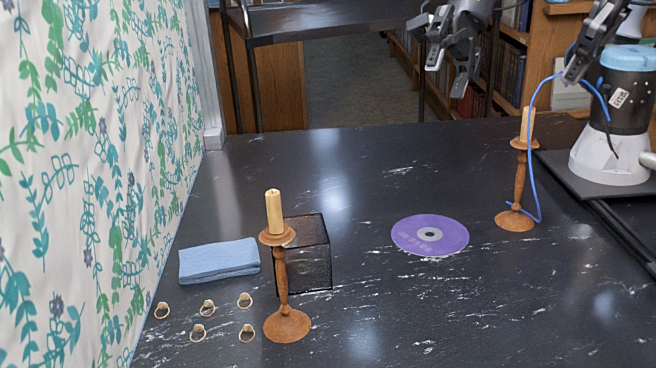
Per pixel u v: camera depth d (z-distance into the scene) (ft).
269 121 10.524
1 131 1.310
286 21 5.786
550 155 3.281
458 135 3.845
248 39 5.055
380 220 2.887
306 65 14.837
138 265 2.242
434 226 2.798
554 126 3.898
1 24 1.343
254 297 2.375
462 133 3.873
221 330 2.200
